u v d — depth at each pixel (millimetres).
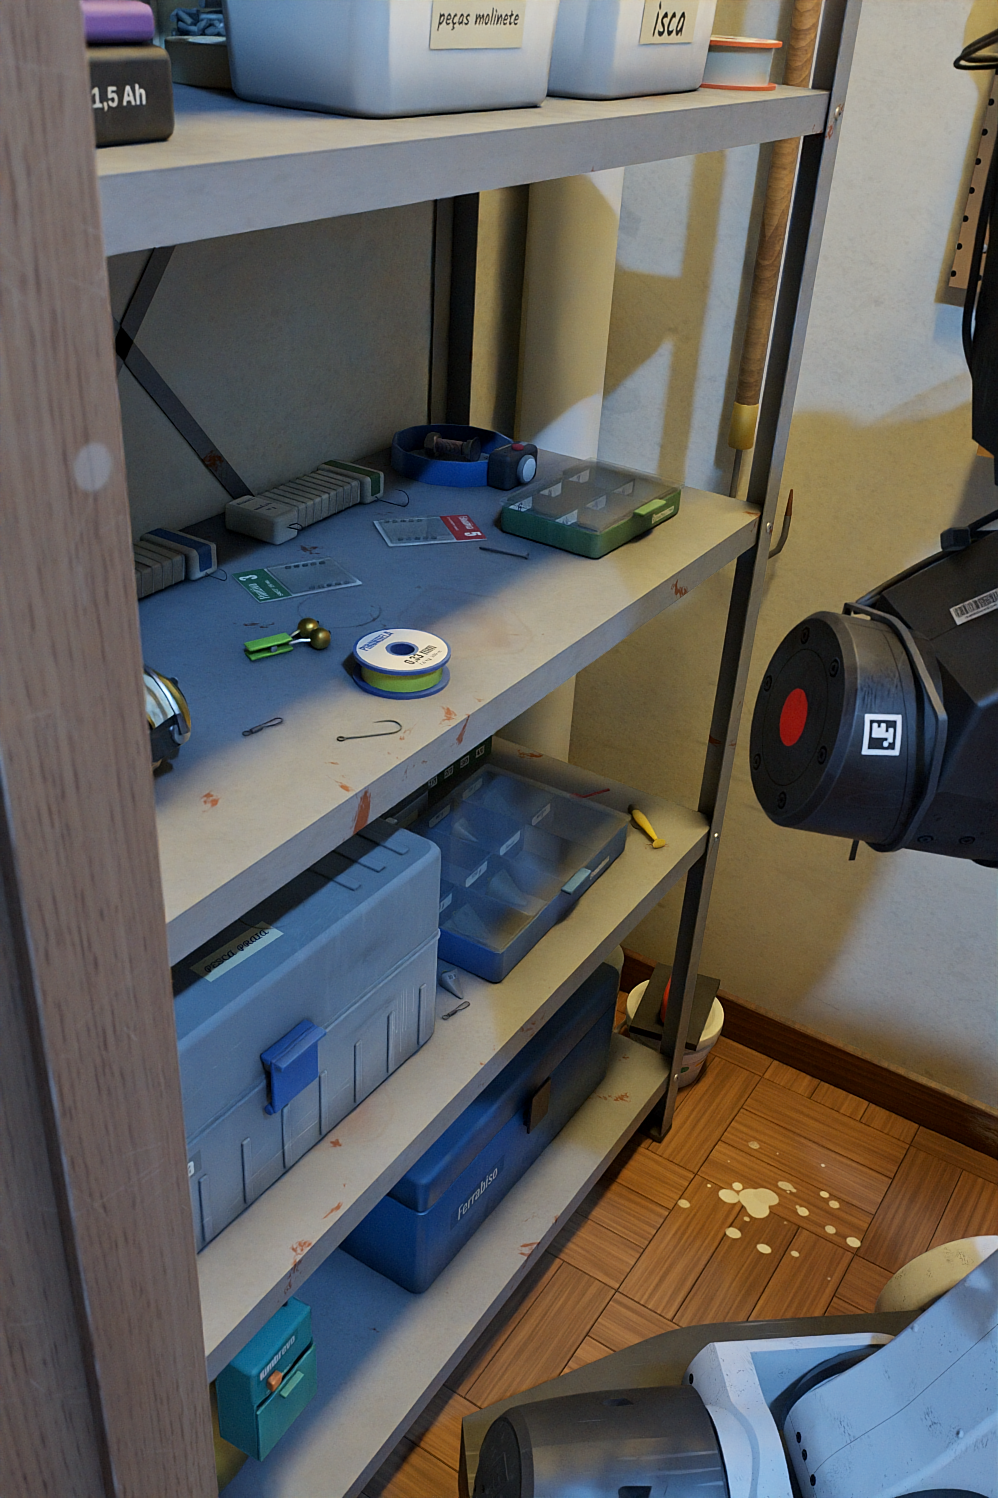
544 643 1025
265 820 798
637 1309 1515
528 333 1496
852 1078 1812
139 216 544
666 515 1258
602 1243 1590
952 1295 1028
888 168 1328
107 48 573
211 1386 1088
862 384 1430
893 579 735
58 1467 522
